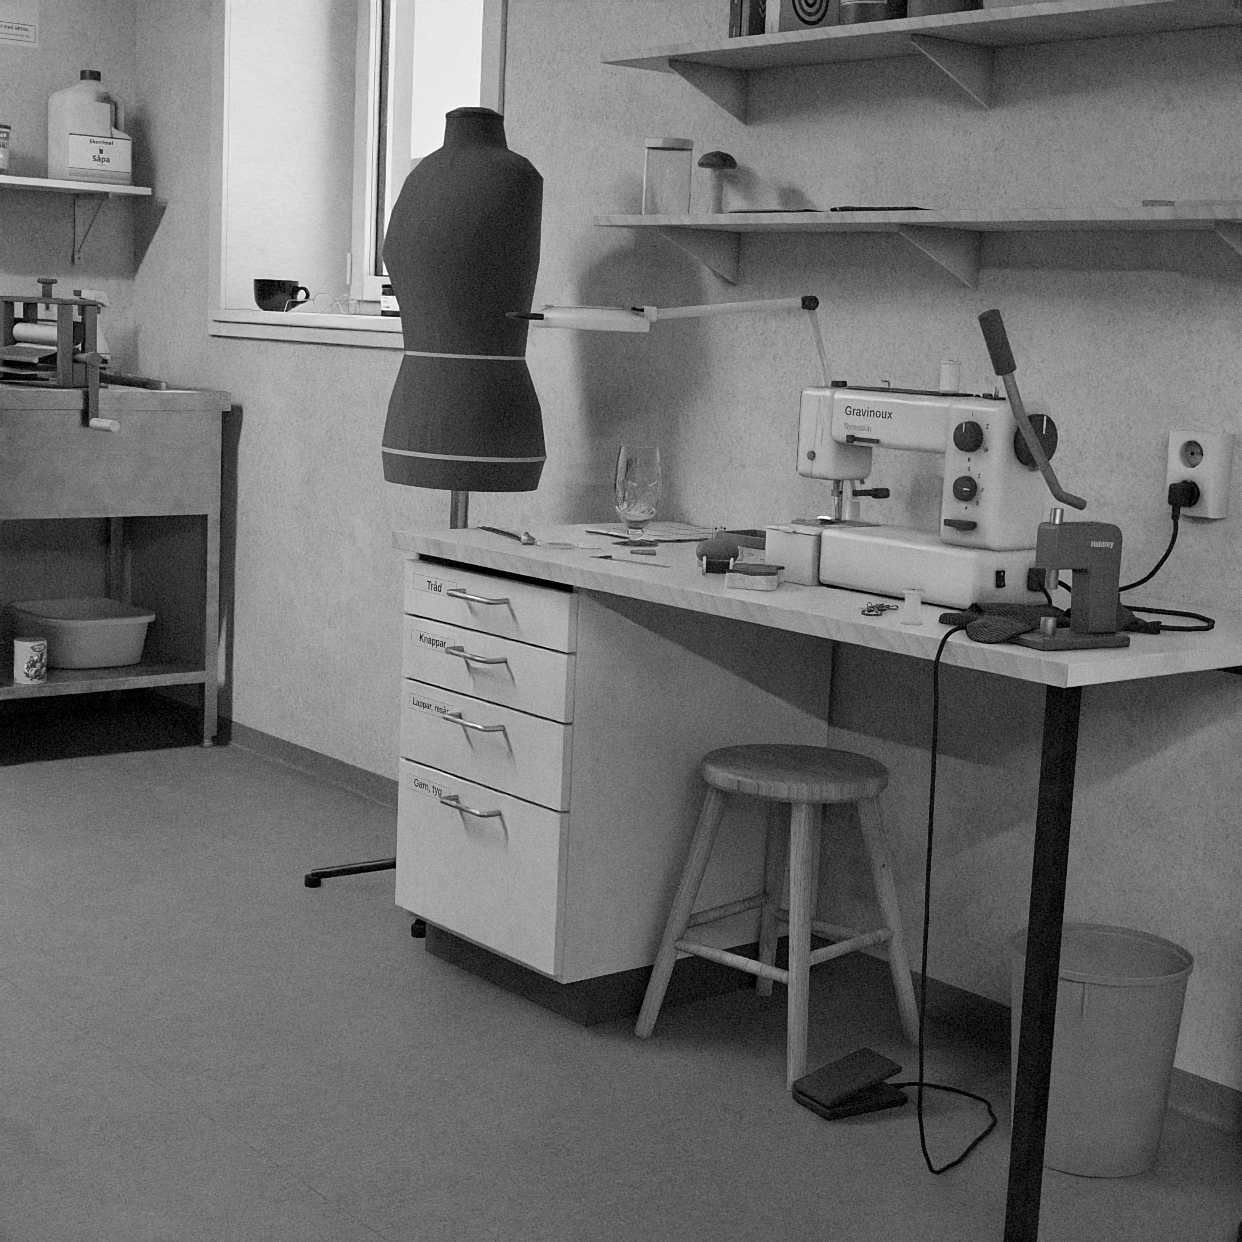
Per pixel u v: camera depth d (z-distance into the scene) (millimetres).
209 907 3778
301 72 5114
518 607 3189
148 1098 2863
